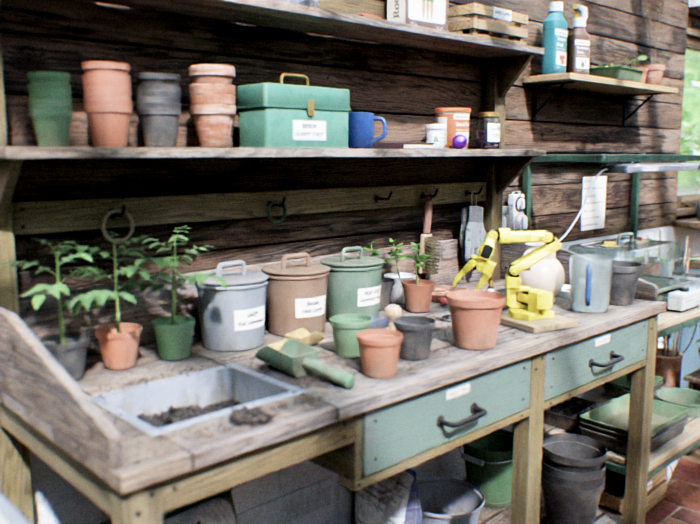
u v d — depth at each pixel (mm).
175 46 1636
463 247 2338
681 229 3628
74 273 1484
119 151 1339
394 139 2153
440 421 1443
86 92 1376
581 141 2881
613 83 2626
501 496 2303
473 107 2391
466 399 1502
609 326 1861
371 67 2057
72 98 1492
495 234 1813
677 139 3487
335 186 2014
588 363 1843
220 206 1721
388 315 1615
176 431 1118
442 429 1457
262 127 1608
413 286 1927
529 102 2607
